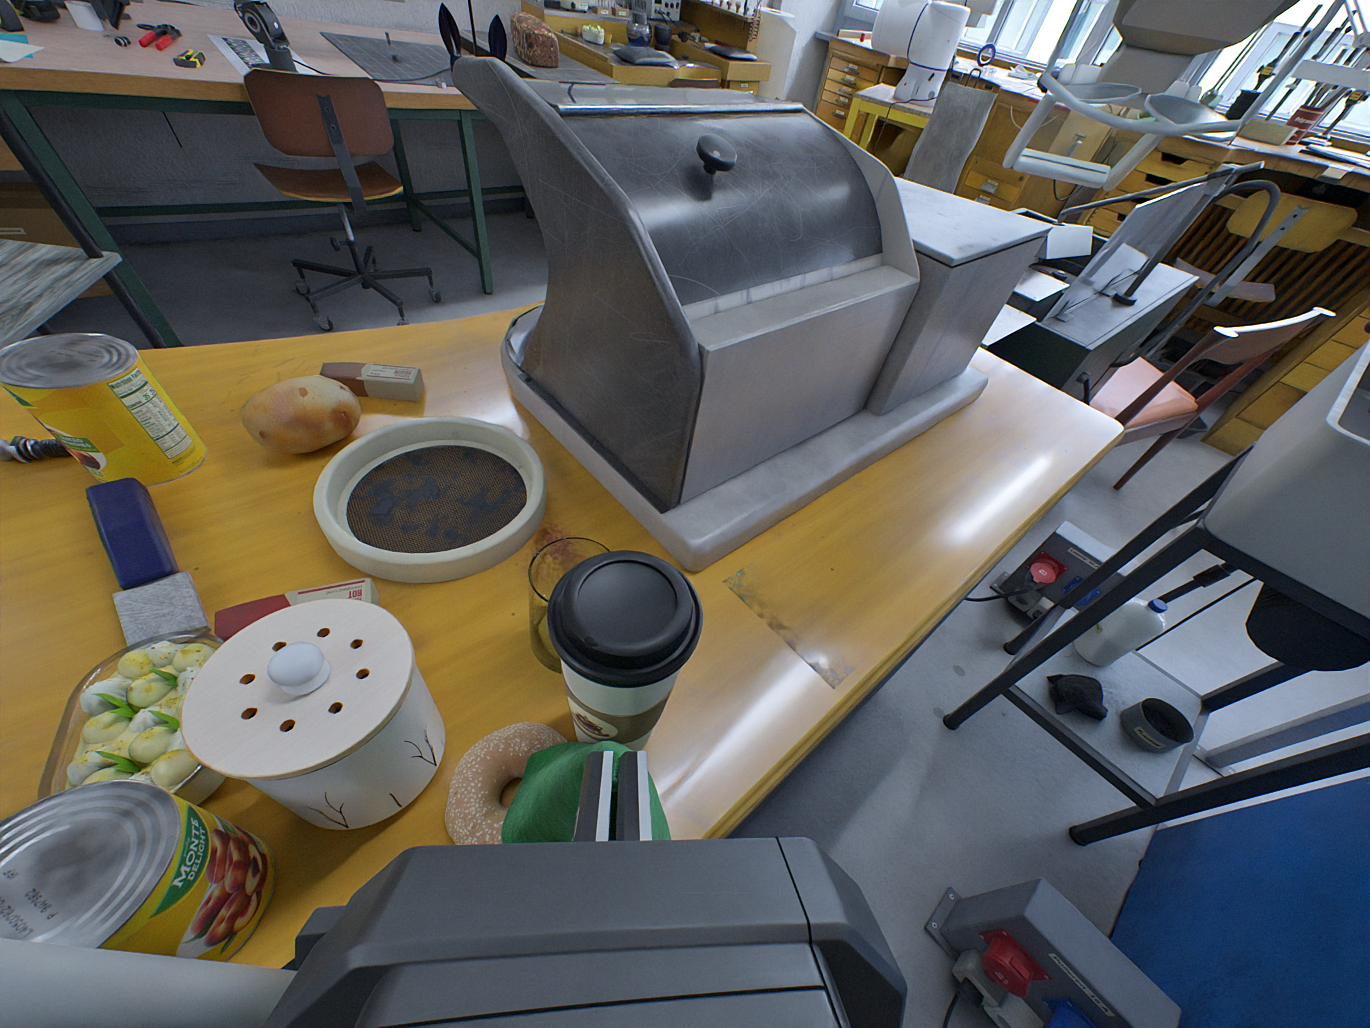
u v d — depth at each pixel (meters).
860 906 0.121
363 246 2.697
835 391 0.593
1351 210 2.164
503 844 0.119
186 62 1.621
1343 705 1.256
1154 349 2.854
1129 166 0.594
